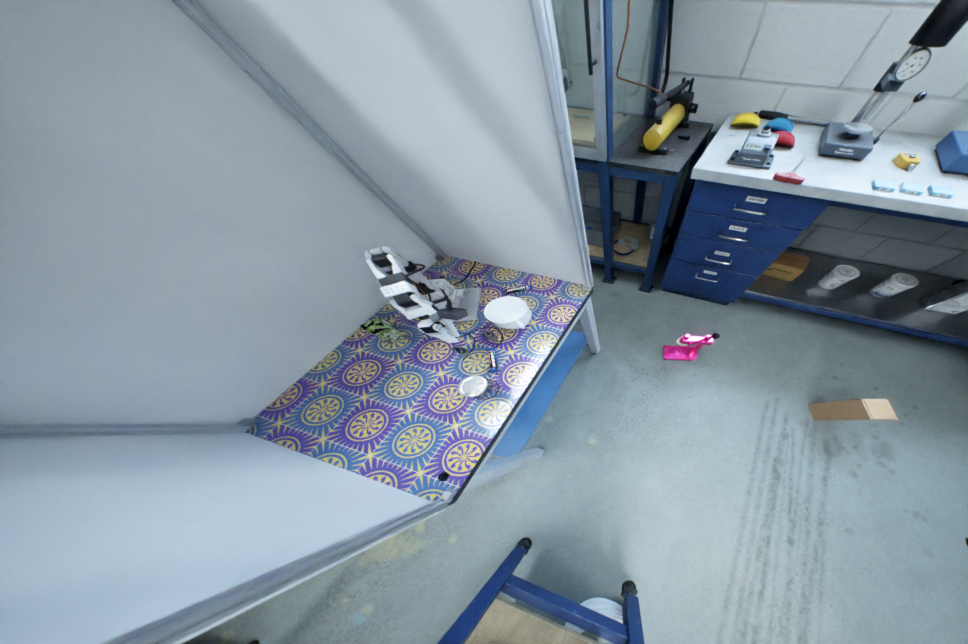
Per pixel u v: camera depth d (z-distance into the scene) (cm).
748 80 98.1
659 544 100.5
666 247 184.0
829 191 77.4
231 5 33.7
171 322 43.6
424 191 58.4
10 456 31.6
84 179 33.3
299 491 41.2
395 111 41.6
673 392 132.7
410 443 55.7
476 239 71.8
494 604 72.2
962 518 104.8
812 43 85.2
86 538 24.5
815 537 101.6
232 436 53.2
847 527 103.3
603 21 60.7
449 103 38.0
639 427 123.6
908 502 107.7
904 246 139.9
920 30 61.9
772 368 139.8
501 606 72.0
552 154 41.3
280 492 39.6
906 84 87.4
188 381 47.8
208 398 50.9
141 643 17.3
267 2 32.3
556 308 74.9
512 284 79.8
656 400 130.5
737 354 144.2
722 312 159.6
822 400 130.5
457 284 79.8
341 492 44.3
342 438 56.2
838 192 76.9
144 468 36.3
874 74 87.4
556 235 60.5
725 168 82.6
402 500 47.4
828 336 150.4
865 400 101.2
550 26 27.1
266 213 48.2
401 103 40.0
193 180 40.2
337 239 59.3
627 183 154.8
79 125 31.9
